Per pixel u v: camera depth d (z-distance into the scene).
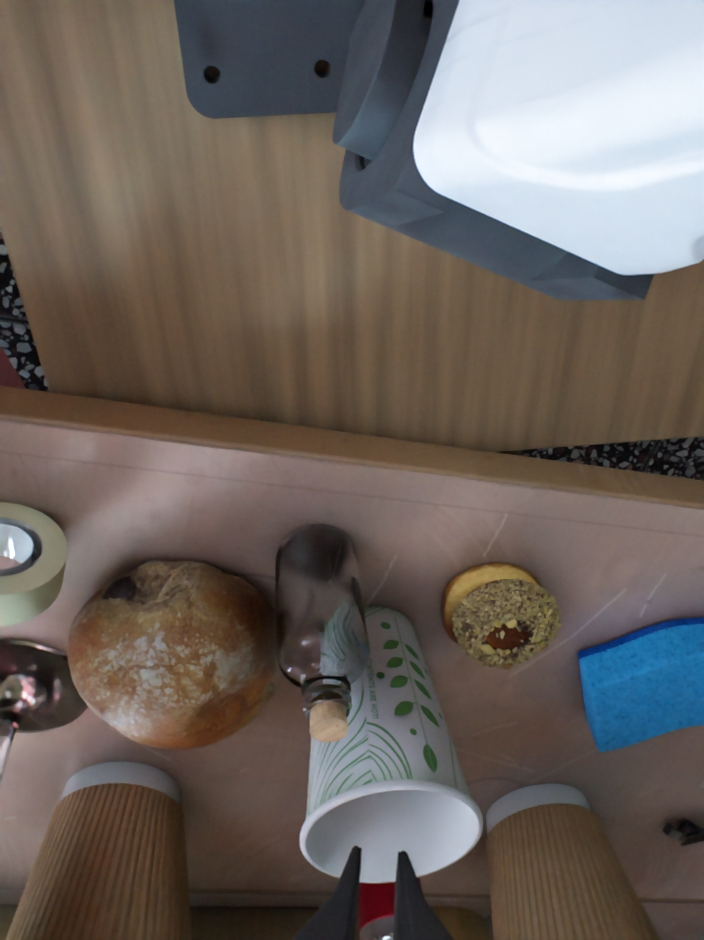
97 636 0.362
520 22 0.141
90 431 0.340
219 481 0.361
